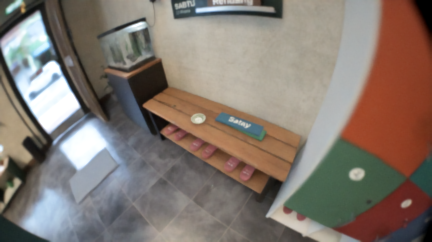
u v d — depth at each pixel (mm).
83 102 2056
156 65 1259
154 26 1046
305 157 587
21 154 1232
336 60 439
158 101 1236
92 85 2085
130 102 1389
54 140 1774
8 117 933
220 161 1104
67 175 1291
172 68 1256
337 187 333
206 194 1065
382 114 152
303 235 689
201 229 879
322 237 603
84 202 1054
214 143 843
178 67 1197
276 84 744
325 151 334
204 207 993
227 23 694
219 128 924
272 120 909
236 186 1077
